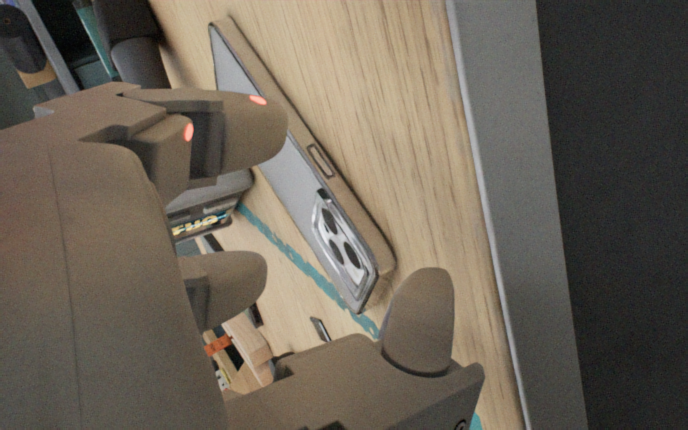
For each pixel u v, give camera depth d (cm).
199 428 7.3
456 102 15.3
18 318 7.1
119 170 10.2
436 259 20.5
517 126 16.1
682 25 24.3
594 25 22.0
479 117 15.4
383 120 19.2
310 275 38.1
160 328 7.8
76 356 7.1
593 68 22.7
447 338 12.4
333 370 10.8
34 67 222.7
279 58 24.9
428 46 15.1
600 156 24.5
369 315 30.7
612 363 29.6
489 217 16.7
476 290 19.0
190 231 48.2
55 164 9.8
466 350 21.9
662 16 23.6
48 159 9.9
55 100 13.6
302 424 9.5
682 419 34.7
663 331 31.0
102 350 7.2
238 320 81.9
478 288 18.8
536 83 16.0
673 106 25.7
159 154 13.4
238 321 81.7
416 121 17.4
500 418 22.1
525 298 18.5
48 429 6.5
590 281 26.8
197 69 39.1
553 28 21.1
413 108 17.2
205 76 38.1
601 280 27.1
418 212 20.0
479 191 16.6
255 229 47.6
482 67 14.9
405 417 10.1
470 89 15.0
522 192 17.0
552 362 20.2
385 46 17.0
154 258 8.6
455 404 11.1
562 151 23.3
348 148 22.8
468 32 14.4
